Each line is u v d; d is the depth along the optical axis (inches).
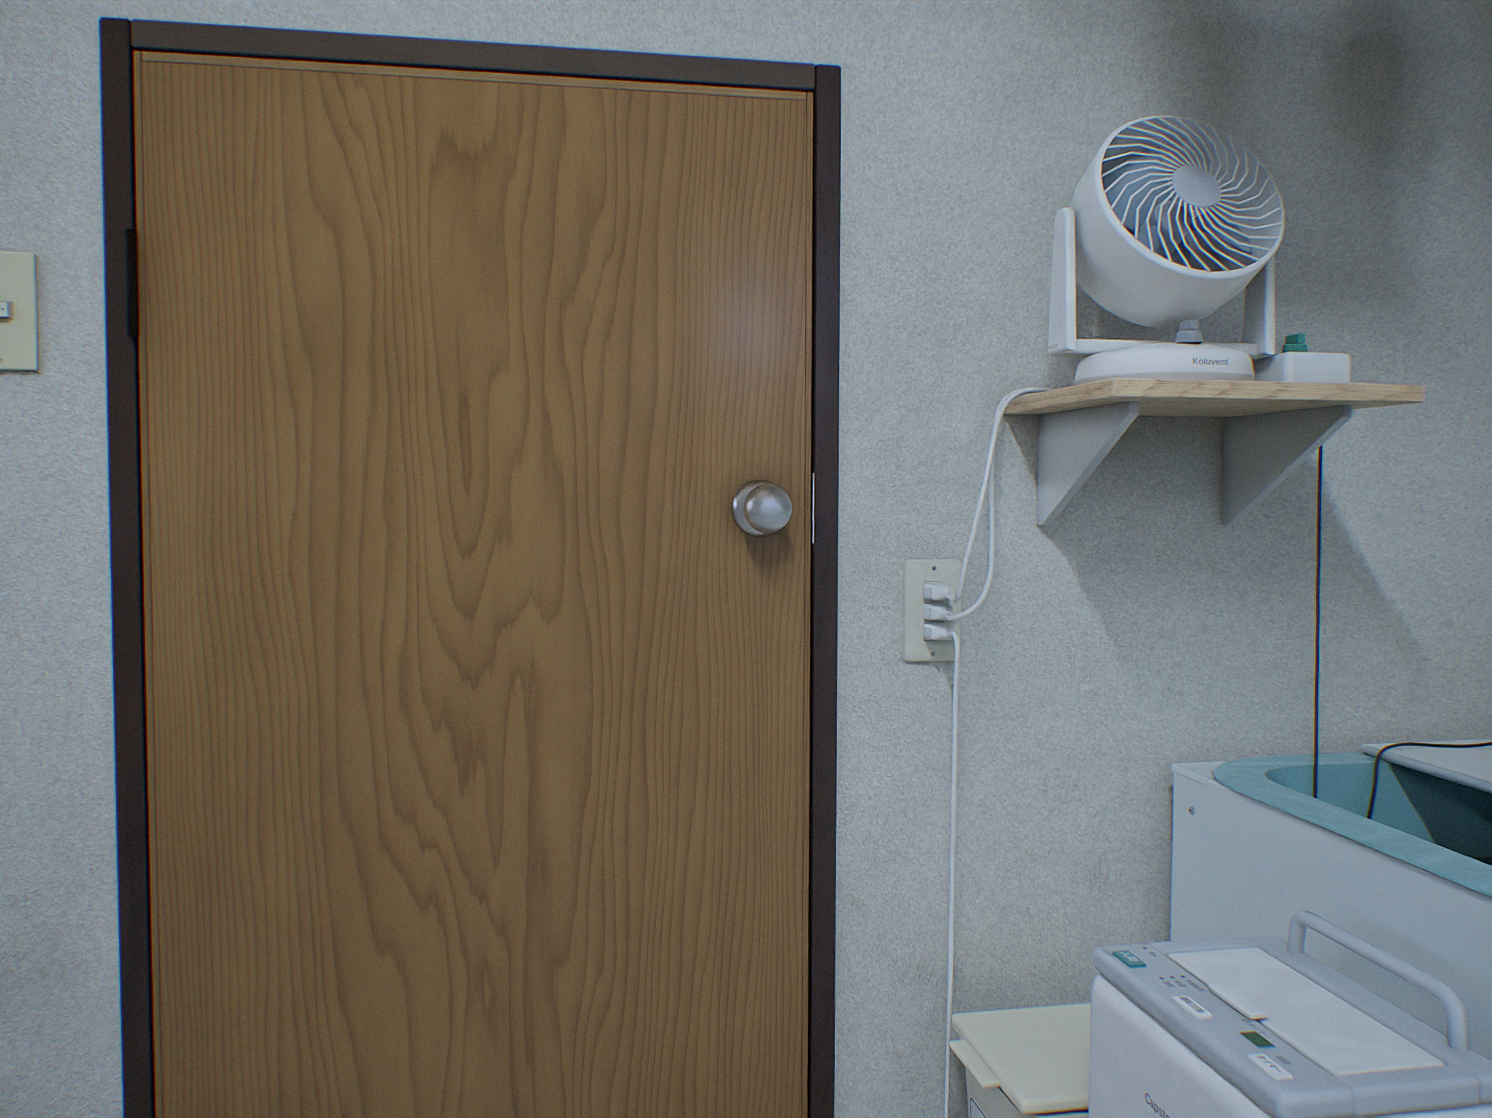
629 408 52.94
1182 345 48.92
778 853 55.08
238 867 50.98
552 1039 53.67
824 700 55.12
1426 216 59.67
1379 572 60.14
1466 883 39.08
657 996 54.41
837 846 55.88
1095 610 57.57
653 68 52.43
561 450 52.51
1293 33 57.96
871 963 56.44
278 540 50.64
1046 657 57.25
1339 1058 35.53
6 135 48.39
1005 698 56.99
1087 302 56.77
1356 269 59.14
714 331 53.44
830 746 55.27
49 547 49.39
